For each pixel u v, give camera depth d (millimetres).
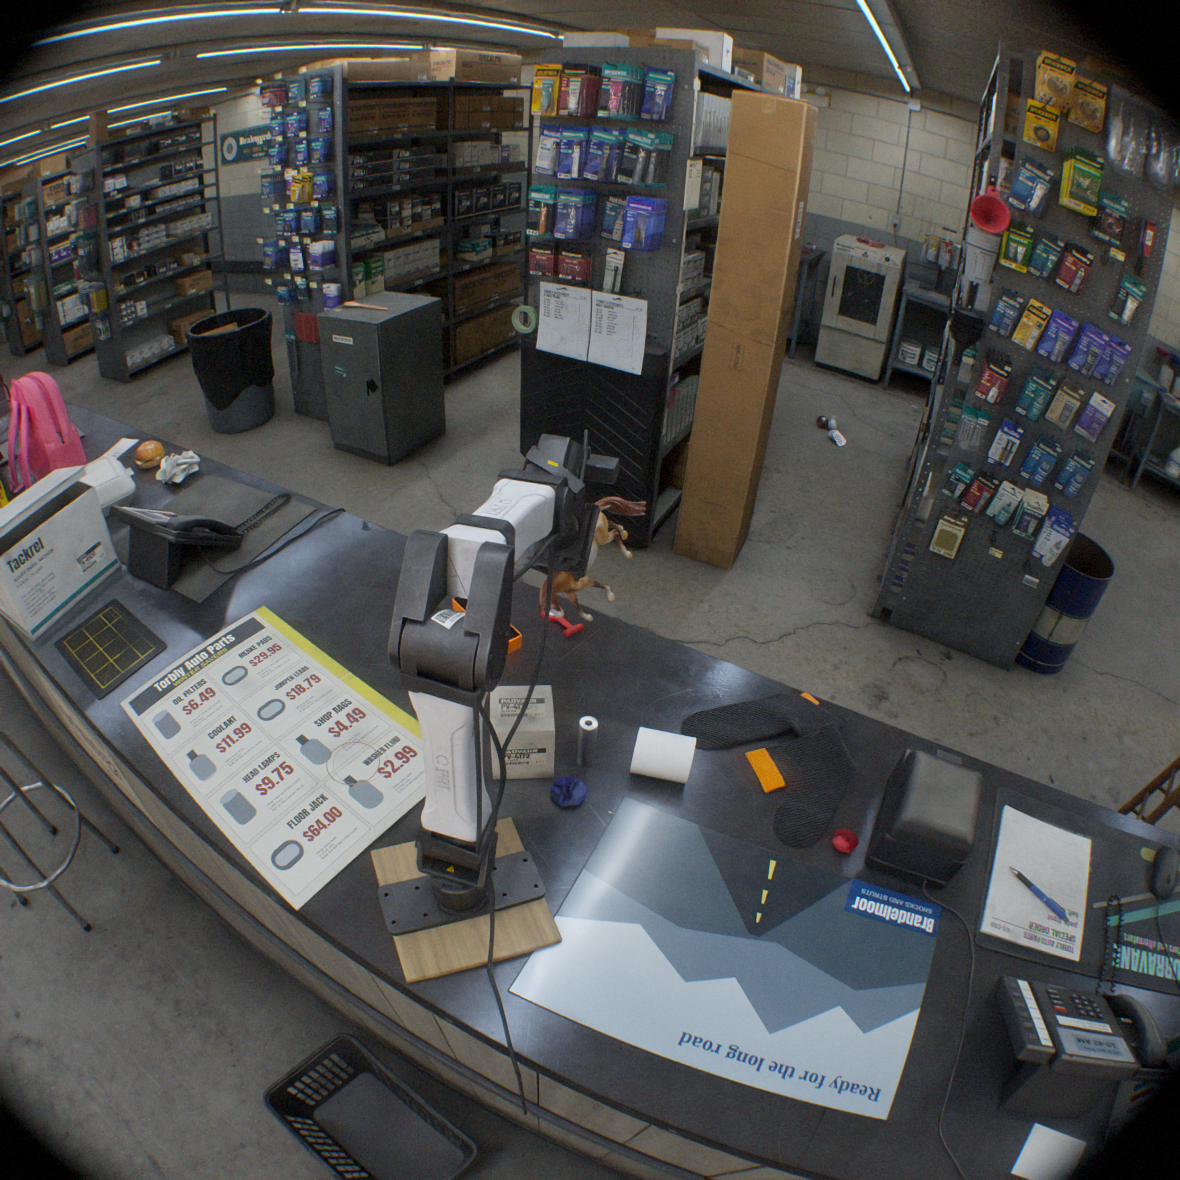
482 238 4373
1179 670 2577
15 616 1077
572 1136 993
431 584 581
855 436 4257
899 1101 574
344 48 4202
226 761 934
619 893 824
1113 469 4461
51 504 1231
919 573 2595
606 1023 683
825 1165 522
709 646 2658
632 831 898
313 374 3903
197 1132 1120
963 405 2146
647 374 2552
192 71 3638
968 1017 650
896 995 690
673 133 2029
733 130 2015
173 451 1703
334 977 994
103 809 1866
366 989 881
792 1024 674
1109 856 809
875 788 956
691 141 2032
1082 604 2308
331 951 819
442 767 647
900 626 2769
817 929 776
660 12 3008
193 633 1150
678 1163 755
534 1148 1241
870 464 3956
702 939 772
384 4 2476
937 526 2428
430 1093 1341
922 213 4536
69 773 1950
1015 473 2159
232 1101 1222
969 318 1862
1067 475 2016
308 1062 1188
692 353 2797
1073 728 2312
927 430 3104
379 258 3531
